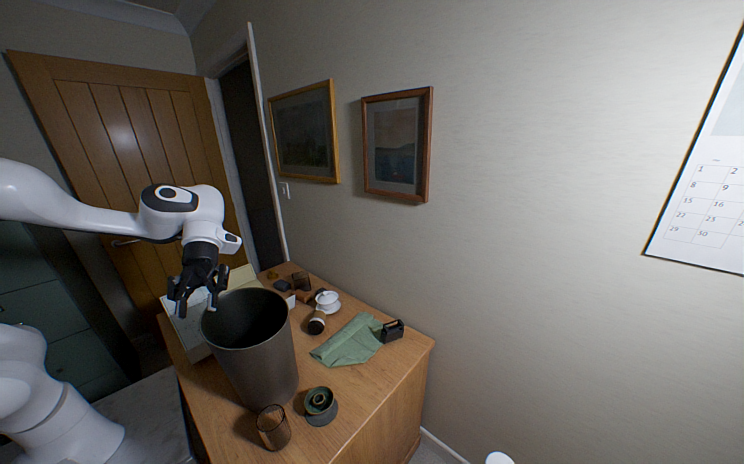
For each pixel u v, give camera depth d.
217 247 0.560
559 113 0.455
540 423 0.715
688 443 0.476
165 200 0.494
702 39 0.312
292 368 0.625
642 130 0.386
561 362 0.614
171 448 0.562
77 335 1.049
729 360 0.398
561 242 0.530
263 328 0.717
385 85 0.688
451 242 0.724
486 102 0.535
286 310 0.620
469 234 0.677
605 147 0.427
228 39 1.145
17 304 0.885
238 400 0.647
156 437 0.583
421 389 0.959
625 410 0.543
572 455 0.675
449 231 0.716
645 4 0.335
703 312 0.404
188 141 1.569
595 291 0.513
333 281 1.246
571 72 0.422
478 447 0.946
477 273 0.699
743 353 0.383
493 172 0.579
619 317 0.497
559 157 0.481
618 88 0.388
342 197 0.981
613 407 0.559
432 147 0.662
